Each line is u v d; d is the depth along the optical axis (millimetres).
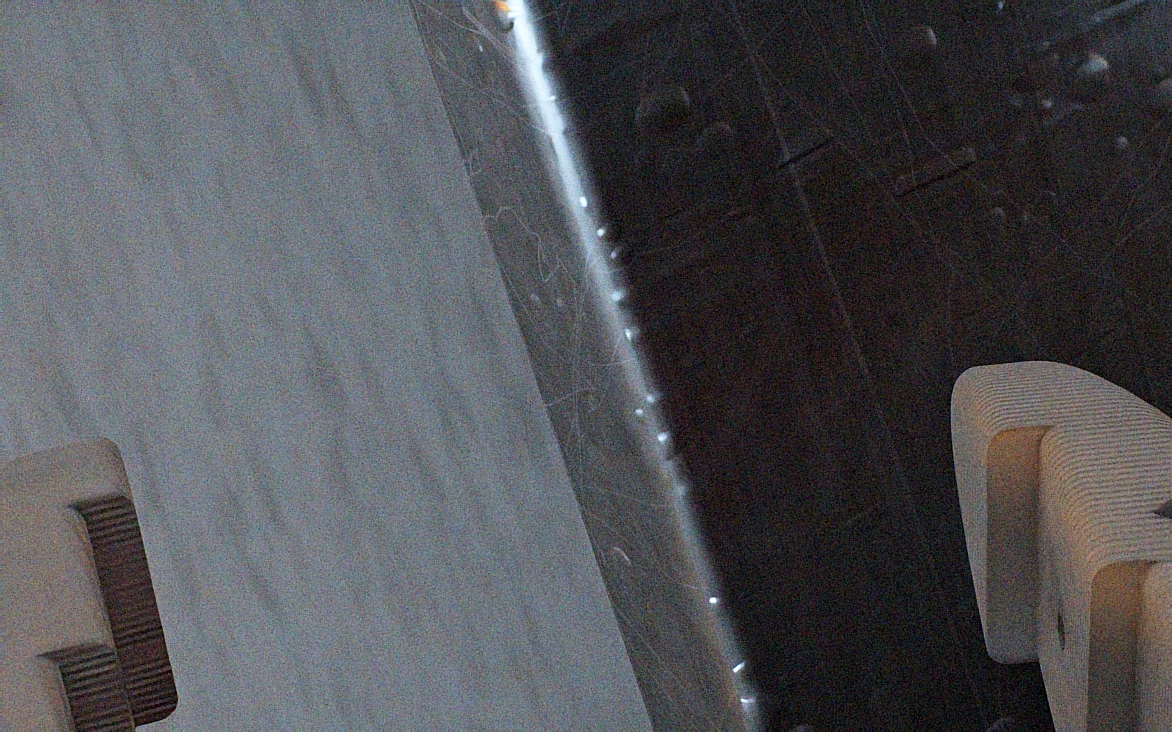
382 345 333
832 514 278
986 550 105
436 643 342
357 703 338
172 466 321
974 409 105
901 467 282
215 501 324
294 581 331
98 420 316
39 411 312
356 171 329
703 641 276
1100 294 293
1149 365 297
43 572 99
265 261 324
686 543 271
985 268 284
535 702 351
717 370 269
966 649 289
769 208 269
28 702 92
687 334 266
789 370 273
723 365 269
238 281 322
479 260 339
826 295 274
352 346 331
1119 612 94
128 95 313
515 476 345
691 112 263
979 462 104
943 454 284
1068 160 288
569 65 256
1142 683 94
